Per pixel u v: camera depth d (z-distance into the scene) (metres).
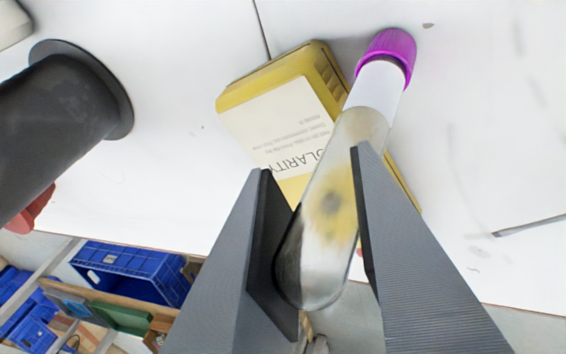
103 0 0.174
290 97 0.144
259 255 0.074
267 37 0.158
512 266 0.197
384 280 0.059
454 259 0.208
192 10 0.162
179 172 0.242
